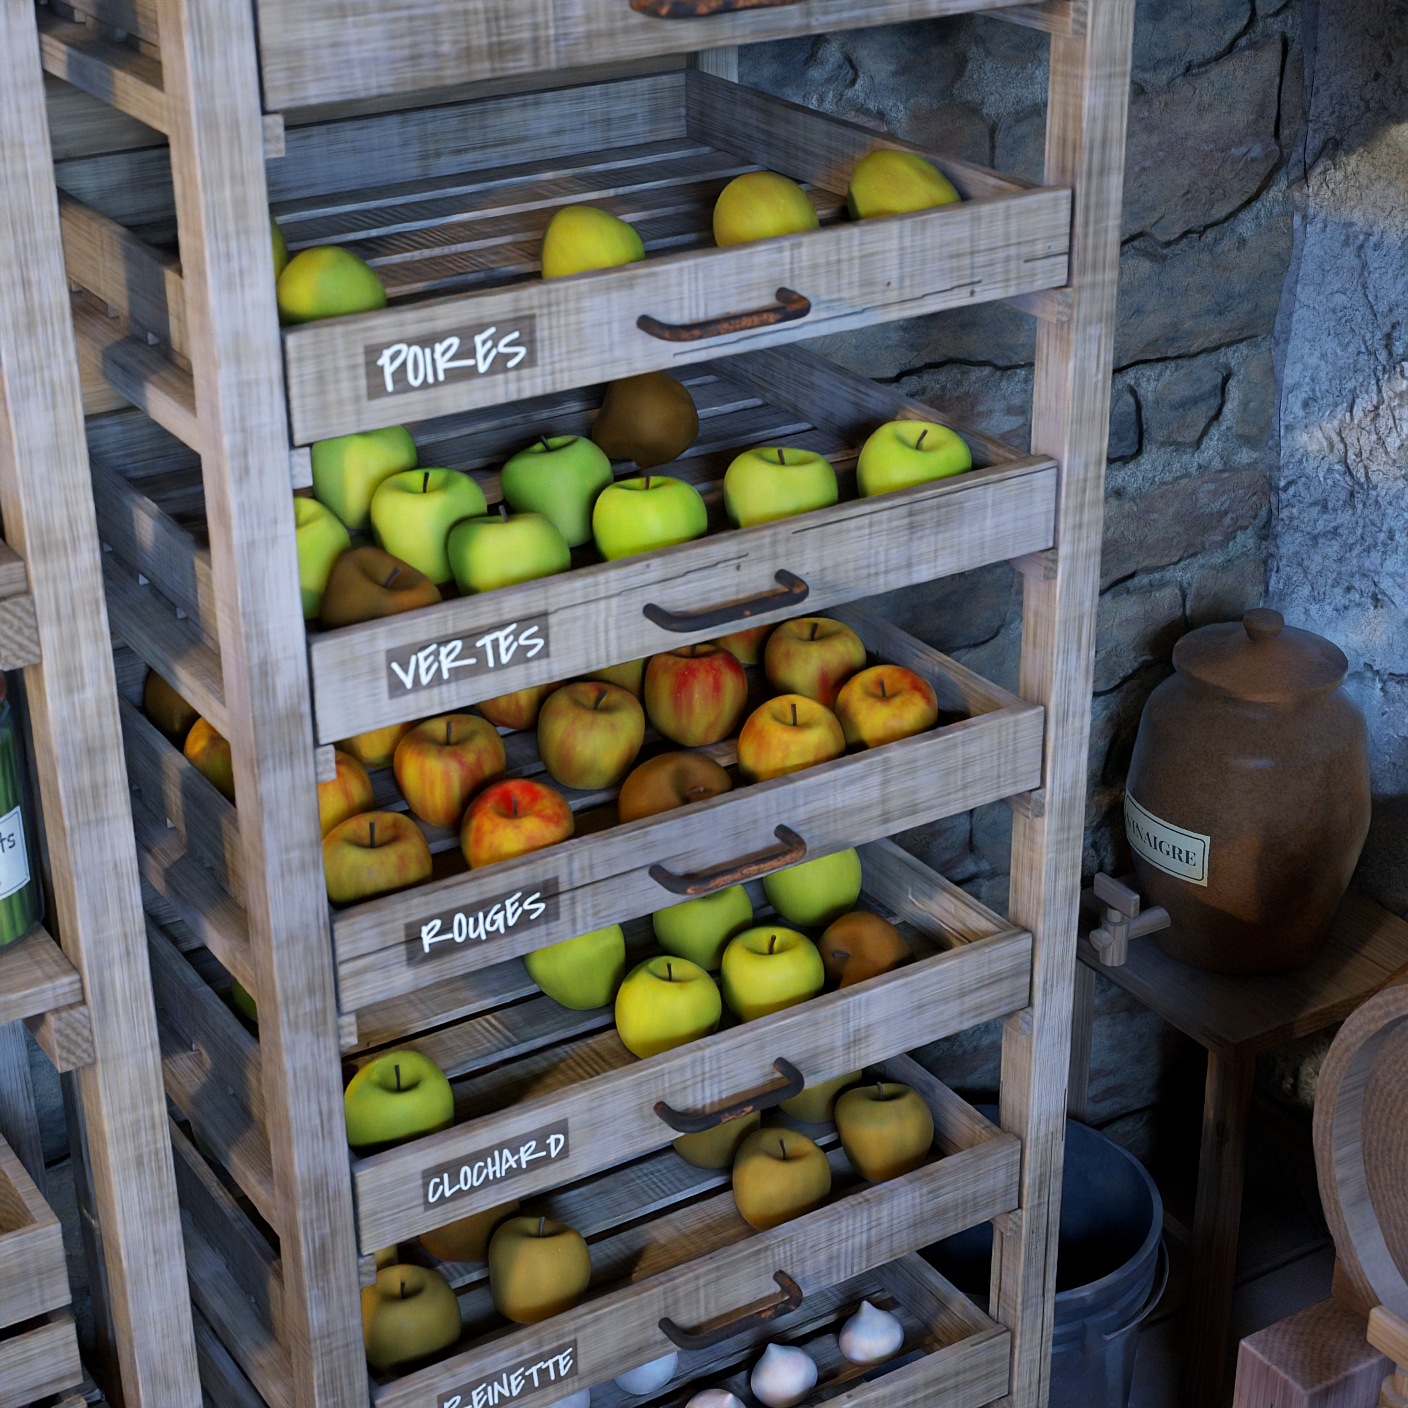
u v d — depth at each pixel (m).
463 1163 1.553
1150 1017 2.605
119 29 1.392
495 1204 1.579
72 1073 1.884
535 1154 1.581
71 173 1.629
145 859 1.641
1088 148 1.521
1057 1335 2.146
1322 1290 2.546
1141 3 2.122
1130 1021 2.593
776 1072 1.668
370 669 1.388
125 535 1.589
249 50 1.222
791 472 1.565
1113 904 2.231
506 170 1.783
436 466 1.747
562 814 1.544
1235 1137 2.251
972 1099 2.524
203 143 1.227
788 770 1.632
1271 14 2.221
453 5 1.272
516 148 1.792
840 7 1.394
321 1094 1.473
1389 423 2.267
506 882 1.491
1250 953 2.247
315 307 1.380
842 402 1.773
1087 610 1.662
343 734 1.394
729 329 1.390
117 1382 2.010
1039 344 1.597
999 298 1.531
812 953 1.717
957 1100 1.878
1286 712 2.168
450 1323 1.667
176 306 1.412
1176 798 2.202
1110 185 1.540
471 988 1.791
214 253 1.250
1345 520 2.345
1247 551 2.451
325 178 1.723
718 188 1.735
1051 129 1.538
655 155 1.820
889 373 2.129
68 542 1.395
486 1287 1.766
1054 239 1.535
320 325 1.302
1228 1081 2.220
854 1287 2.028
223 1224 1.776
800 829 1.600
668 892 1.561
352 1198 1.525
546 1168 1.591
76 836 1.464
